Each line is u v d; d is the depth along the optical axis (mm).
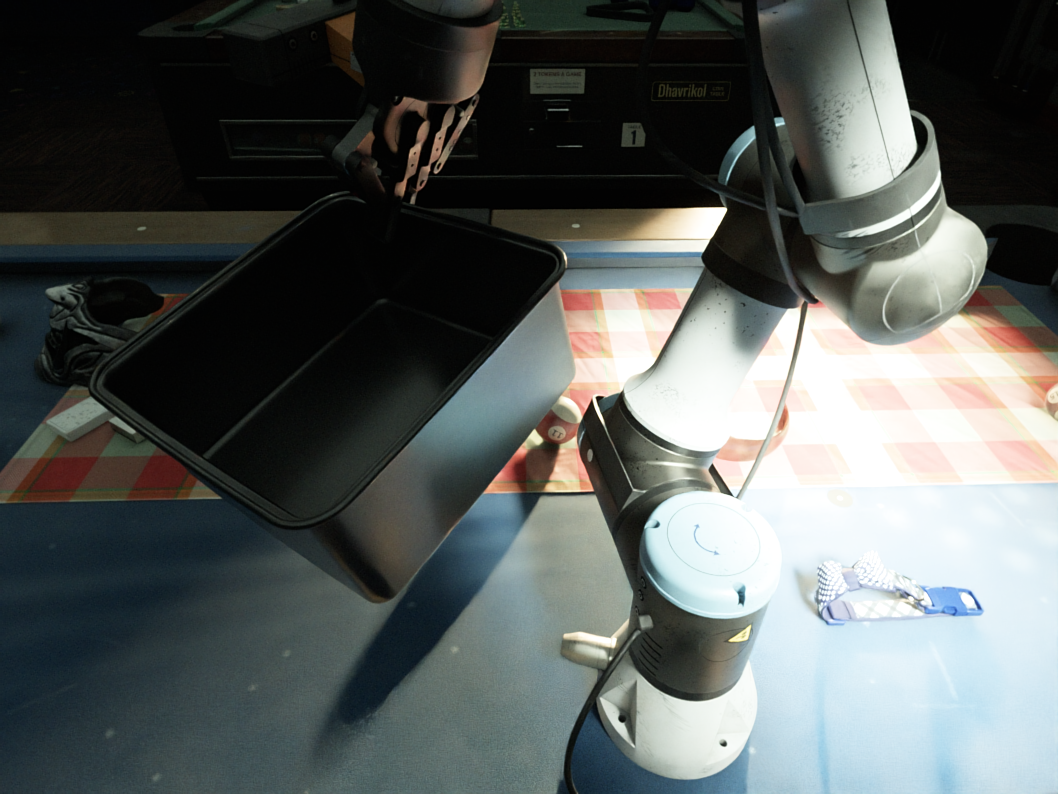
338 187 2707
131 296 976
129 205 3165
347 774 516
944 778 517
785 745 535
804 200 341
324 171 2665
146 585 646
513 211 1224
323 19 384
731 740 516
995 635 613
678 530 442
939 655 597
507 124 2578
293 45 372
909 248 322
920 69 5317
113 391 397
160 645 598
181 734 538
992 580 659
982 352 961
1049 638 611
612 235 1151
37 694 562
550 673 581
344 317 531
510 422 400
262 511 301
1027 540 698
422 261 484
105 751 527
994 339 987
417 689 569
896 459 789
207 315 439
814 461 785
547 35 2406
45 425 822
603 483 528
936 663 591
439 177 2693
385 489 327
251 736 537
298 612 625
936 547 690
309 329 508
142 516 713
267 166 2645
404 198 465
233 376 468
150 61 2397
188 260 1081
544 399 424
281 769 518
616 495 506
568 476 763
